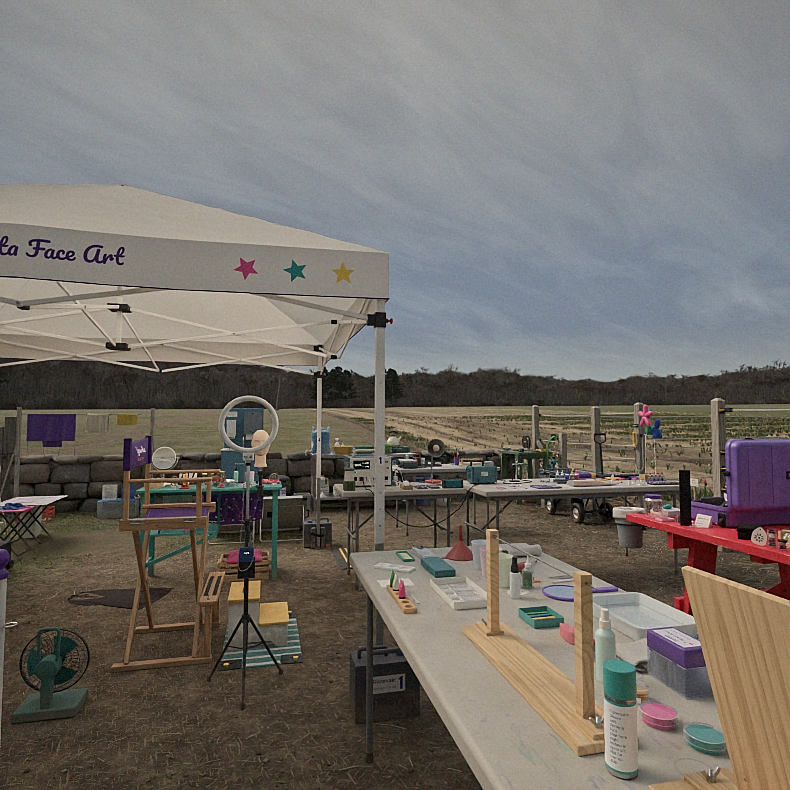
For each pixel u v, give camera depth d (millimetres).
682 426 27146
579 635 908
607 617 1078
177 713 2321
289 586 4118
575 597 921
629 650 1166
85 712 2328
